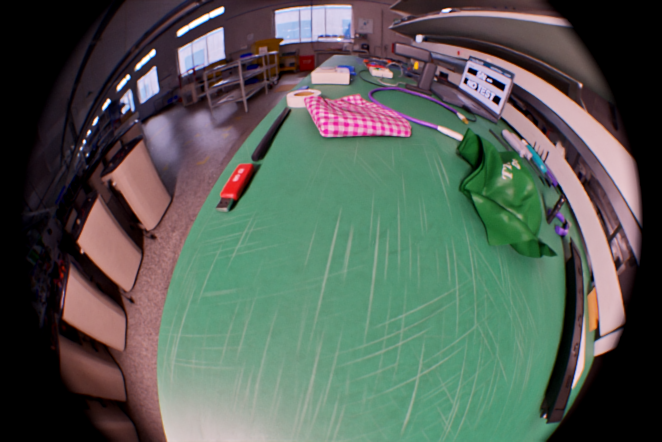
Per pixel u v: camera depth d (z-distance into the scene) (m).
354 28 3.474
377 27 3.323
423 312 0.106
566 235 0.128
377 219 0.150
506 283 0.108
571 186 0.147
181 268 0.121
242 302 0.110
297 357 0.091
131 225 1.082
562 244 0.119
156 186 1.060
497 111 0.370
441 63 3.838
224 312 0.105
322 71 0.409
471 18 0.153
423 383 0.075
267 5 2.543
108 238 0.563
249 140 0.230
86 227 0.330
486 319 0.094
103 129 2.451
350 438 0.054
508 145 0.294
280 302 0.112
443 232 0.142
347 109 0.248
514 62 0.277
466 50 0.472
